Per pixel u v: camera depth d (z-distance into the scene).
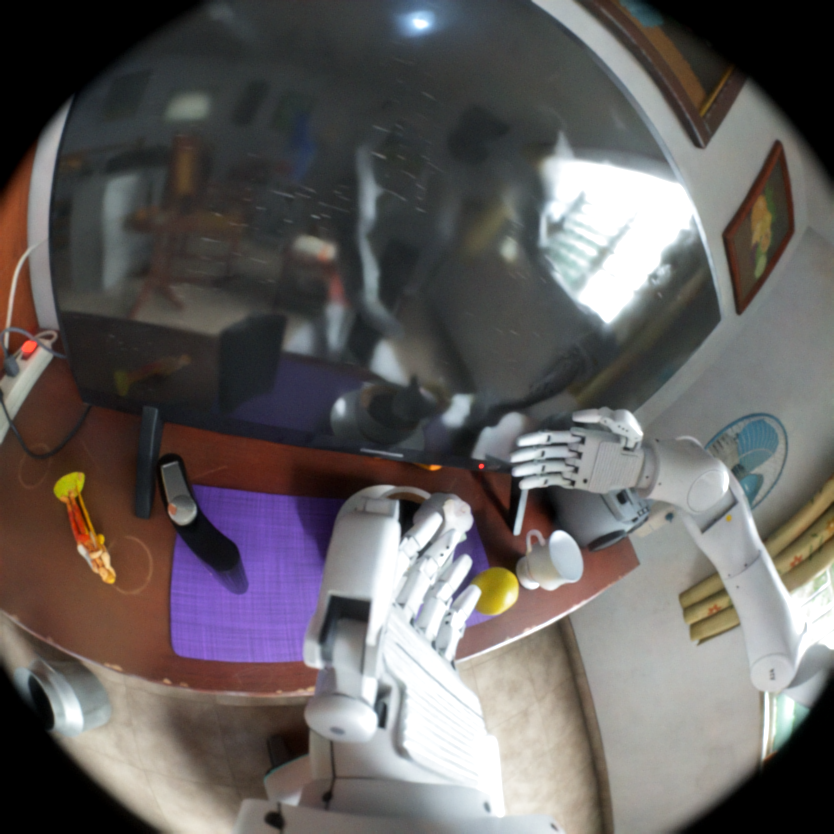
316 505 0.306
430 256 0.160
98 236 0.071
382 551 0.067
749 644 0.114
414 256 0.159
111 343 0.130
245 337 0.174
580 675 0.910
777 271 0.357
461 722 0.065
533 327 0.220
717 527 0.213
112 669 0.077
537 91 0.074
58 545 0.100
